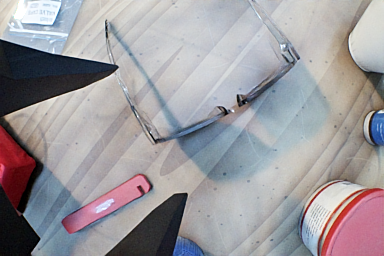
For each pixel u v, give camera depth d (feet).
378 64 0.552
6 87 0.192
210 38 0.721
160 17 0.725
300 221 0.687
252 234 0.708
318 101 0.711
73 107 0.726
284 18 0.718
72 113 0.725
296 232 0.705
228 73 0.718
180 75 0.721
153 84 0.722
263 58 0.717
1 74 0.164
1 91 0.193
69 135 0.724
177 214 0.349
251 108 0.715
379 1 0.449
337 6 0.715
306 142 0.710
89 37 0.729
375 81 0.707
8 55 0.185
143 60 0.724
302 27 0.716
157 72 0.722
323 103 0.711
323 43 0.714
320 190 0.678
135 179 0.701
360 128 0.706
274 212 0.708
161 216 0.355
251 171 0.712
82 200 0.720
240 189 0.711
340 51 0.712
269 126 0.713
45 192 0.723
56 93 0.305
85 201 0.720
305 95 0.712
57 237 0.719
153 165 0.718
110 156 0.720
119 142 0.721
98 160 0.721
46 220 0.721
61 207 0.721
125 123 0.721
